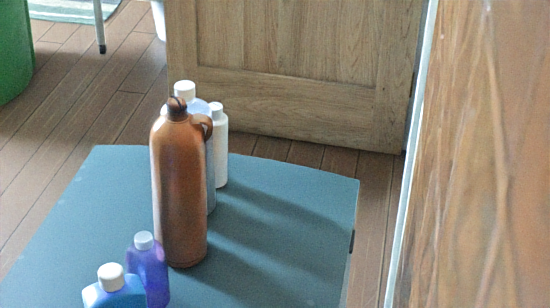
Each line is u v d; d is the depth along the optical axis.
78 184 1.475
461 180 0.560
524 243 0.280
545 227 0.261
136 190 1.438
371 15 2.271
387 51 2.307
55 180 2.366
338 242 1.350
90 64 2.990
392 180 2.399
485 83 0.492
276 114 2.525
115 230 1.342
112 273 0.997
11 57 2.680
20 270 1.277
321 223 1.384
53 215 1.399
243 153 2.506
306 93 2.454
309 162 2.471
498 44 0.418
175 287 1.222
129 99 2.776
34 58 2.896
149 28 3.265
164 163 1.139
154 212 1.220
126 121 2.653
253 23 2.376
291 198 1.430
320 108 2.473
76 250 1.304
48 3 3.440
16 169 2.410
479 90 0.518
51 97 2.777
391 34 2.274
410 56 2.299
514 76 0.373
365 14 2.273
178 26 2.428
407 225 1.344
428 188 0.871
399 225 1.631
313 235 1.354
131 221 1.360
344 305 1.562
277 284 1.245
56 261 1.285
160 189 1.173
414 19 2.231
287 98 2.481
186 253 1.241
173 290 1.216
